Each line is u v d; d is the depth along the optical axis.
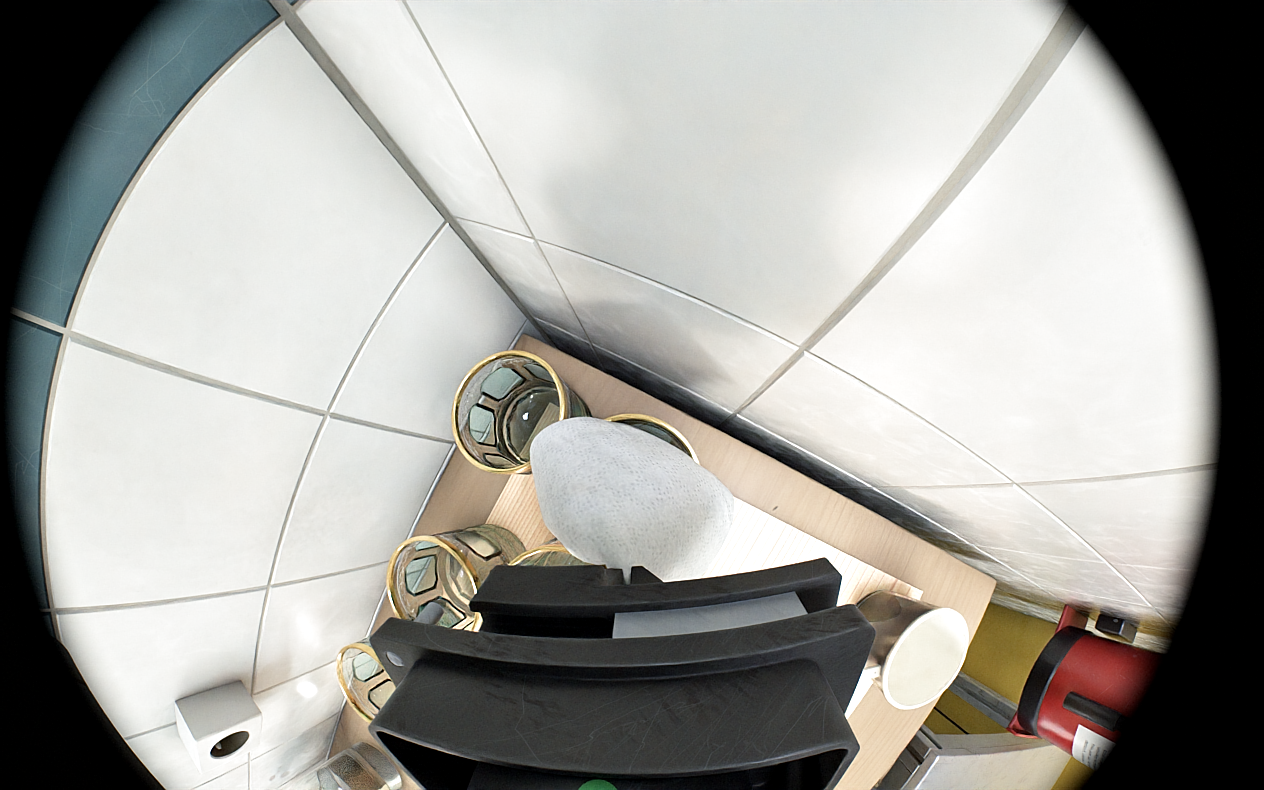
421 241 0.177
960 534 0.206
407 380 0.223
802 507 0.256
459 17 0.051
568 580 0.074
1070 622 0.138
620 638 0.054
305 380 0.145
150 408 0.066
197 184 0.055
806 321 0.115
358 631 0.263
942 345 0.078
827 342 0.118
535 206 0.136
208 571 0.103
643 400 0.299
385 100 0.092
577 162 0.098
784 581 0.061
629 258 0.143
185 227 0.059
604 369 0.397
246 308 0.099
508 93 0.076
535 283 0.235
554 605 0.065
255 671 0.138
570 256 0.169
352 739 0.250
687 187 0.087
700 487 0.165
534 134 0.092
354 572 0.237
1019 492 0.101
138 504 0.062
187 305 0.072
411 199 0.155
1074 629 0.125
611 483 0.148
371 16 0.050
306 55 0.061
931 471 0.152
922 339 0.082
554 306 0.264
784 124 0.053
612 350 0.300
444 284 0.213
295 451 0.153
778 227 0.083
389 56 0.068
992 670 0.318
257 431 0.125
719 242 0.104
